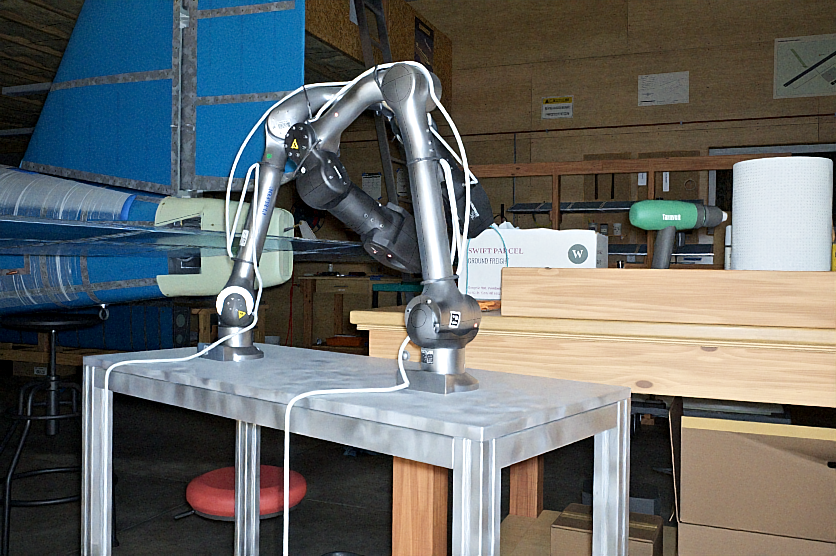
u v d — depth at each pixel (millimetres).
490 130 7312
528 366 1376
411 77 1096
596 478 1116
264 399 1066
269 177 1412
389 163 5457
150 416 4886
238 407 1106
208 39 2326
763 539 1421
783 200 1415
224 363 1331
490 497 846
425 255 1098
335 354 1488
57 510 3012
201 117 2334
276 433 4441
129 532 2776
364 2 5628
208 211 2278
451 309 1068
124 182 2427
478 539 827
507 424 863
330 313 7985
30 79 6294
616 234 6757
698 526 1464
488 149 7320
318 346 7275
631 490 2224
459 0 7426
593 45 6935
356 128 7815
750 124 6438
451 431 851
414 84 1095
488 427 834
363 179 7830
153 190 2389
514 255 1702
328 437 983
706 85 6570
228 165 2305
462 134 7420
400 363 1064
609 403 1069
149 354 1448
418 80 1099
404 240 1324
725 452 1418
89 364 1390
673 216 1427
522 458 894
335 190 1225
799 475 1376
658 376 1290
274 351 1526
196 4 2339
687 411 4252
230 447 4086
